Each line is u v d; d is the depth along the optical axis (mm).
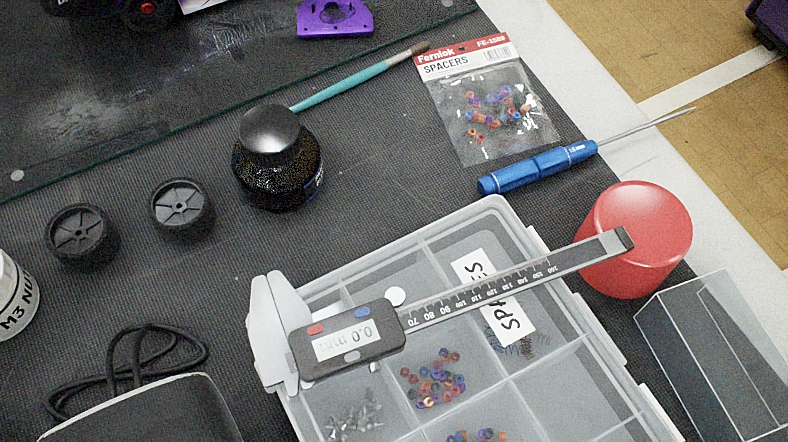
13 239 476
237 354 440
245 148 443
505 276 406
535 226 486
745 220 1337
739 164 1396
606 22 1570
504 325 401
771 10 1463
